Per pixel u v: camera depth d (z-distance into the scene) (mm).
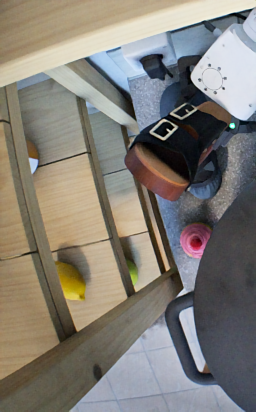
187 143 595
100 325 466
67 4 159
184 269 850
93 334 420
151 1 159
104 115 1014
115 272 684
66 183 709
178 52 862
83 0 159
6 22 158
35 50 155
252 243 476
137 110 904
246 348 454
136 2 158
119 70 874
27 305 408
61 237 693
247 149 891
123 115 945
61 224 697
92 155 738
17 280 413
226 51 619
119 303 675
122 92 1008
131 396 1607
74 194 706
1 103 449
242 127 673
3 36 157
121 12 158
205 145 636
